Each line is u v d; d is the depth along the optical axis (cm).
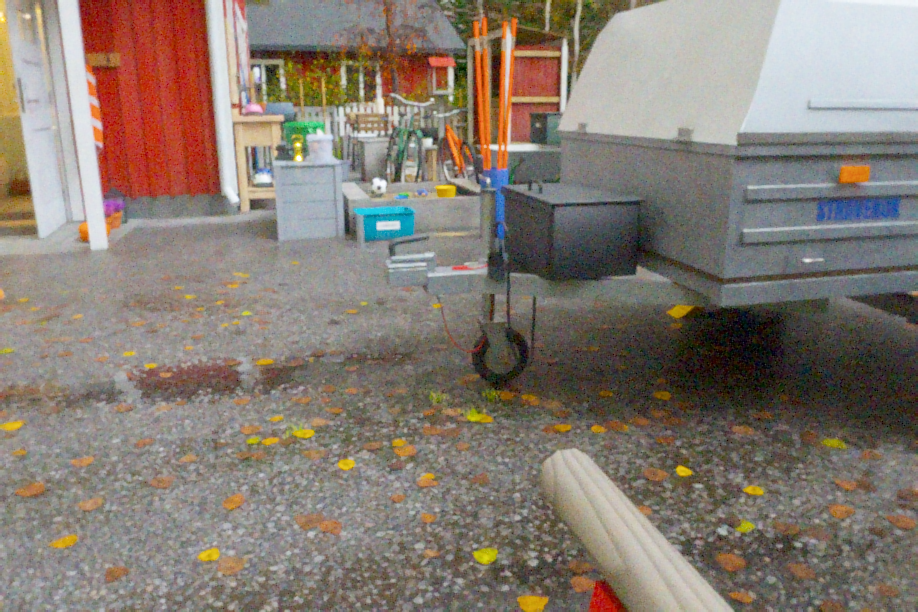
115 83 596.7
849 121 178.9
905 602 136.0
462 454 198.1
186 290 378.5
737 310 327.5
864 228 189.5
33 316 332.5
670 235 207.4
